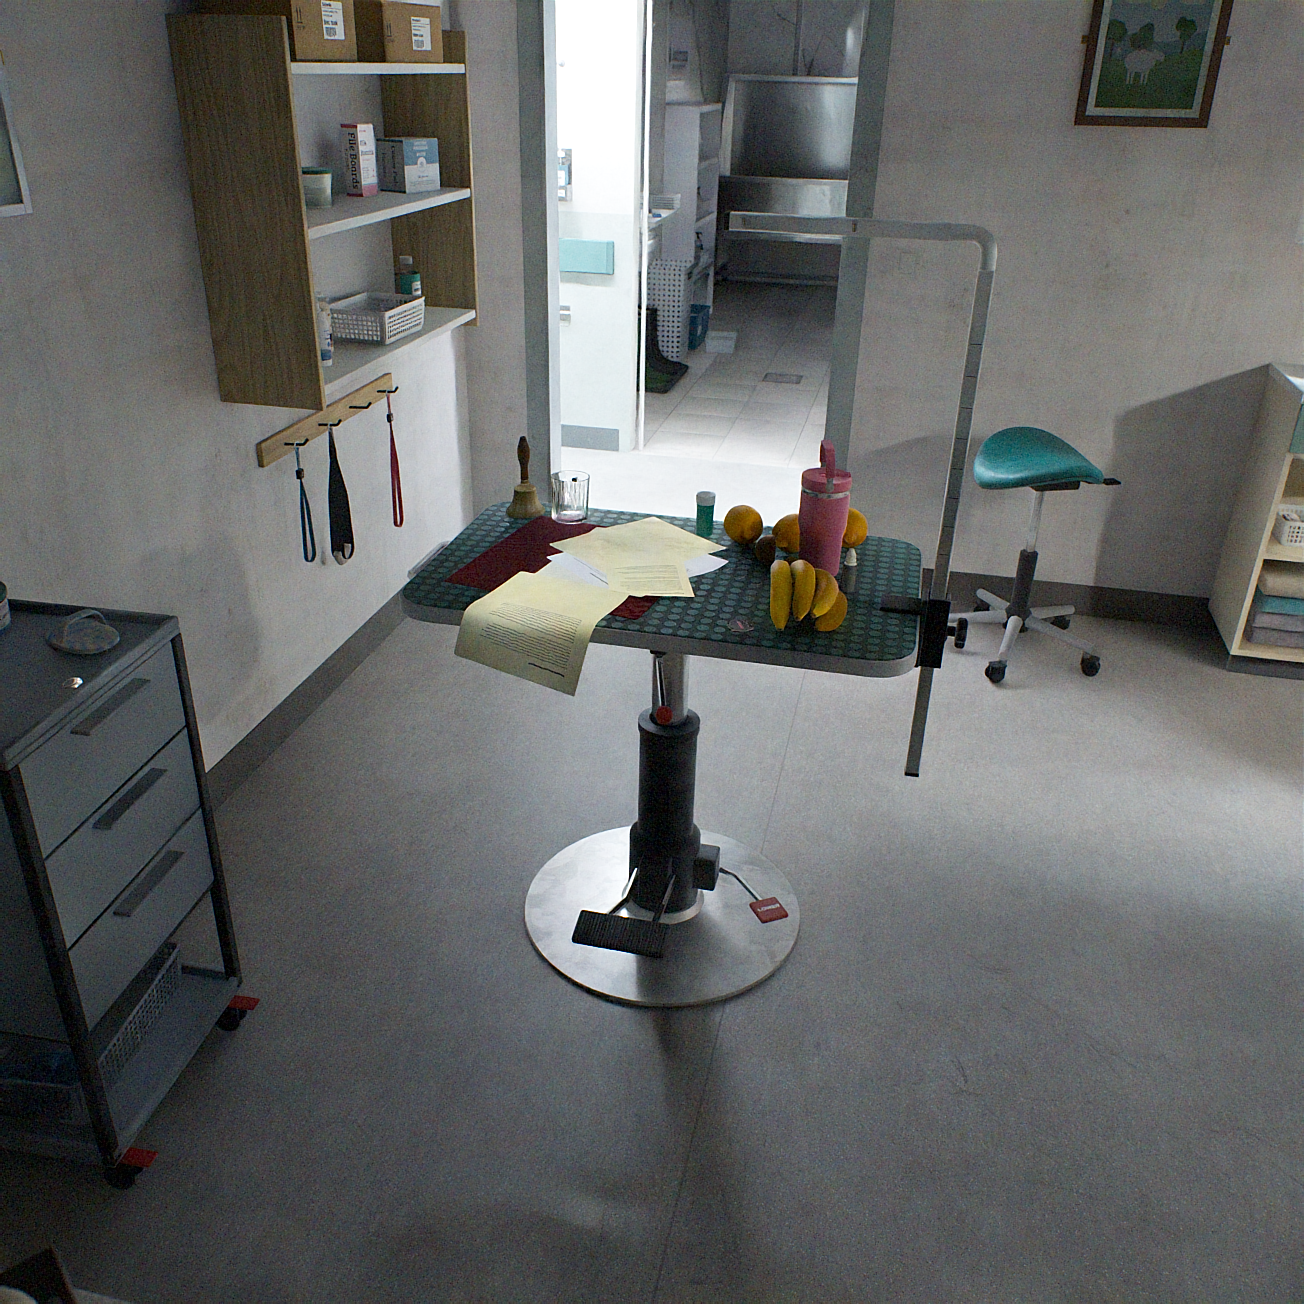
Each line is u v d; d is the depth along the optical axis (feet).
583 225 16.570
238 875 8.534
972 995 7.600
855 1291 5.748
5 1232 5.930
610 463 17.422
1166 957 7.968
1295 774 10.093
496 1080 6.881
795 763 10.071
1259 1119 6.750
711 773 9.899
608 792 9.608
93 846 5.566
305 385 8.428
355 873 8.586
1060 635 11.688
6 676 5.559
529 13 11.515
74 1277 5.721
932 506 12.796
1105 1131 6.649
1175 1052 7.197
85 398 7.230
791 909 8.260
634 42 15.381
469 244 10.913
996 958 7.921
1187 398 11.718
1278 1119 6.753
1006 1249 5.970
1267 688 11.497
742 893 8.345
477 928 8.075
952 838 9.143
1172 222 11.064
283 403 8.533
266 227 7.971
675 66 24.294
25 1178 6.214
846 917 8.267
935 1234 6.038
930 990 7.632
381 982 7.585
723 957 7.763
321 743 10.188
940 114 11.108
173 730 6.160
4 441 6.622
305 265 8.028
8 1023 5.666
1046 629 11.764
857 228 5.714
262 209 7.922
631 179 16.148
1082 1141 6.583
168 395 8.035
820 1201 6.198
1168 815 9.493
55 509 7.092
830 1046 7.178
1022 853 8.988
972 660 11.897
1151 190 10.987
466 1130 6.556
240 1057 6.994
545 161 12.110
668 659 7.265
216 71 7.583
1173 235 11.110
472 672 11.423
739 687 11.272
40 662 5.693
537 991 7.544
